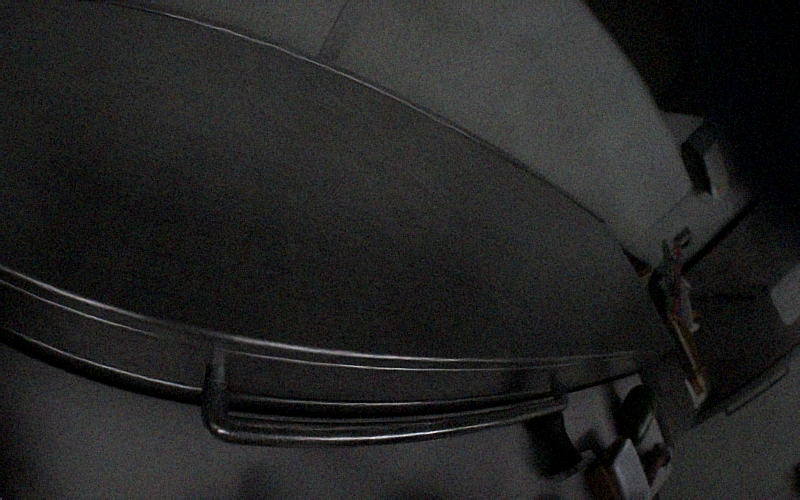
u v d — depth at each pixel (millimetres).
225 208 171
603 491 284
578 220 608
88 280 98
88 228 109
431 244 261
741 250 1037
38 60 121
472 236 307
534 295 301
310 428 153
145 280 117
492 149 553
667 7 393
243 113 237
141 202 138
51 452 84
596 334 329
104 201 123
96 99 150
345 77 414
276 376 168
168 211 146
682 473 1295
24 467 59
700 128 636
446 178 361
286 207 199
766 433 863
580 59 492
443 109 548
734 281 1045
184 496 131
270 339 139
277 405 209
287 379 174
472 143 514
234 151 204
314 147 260
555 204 573
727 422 1175
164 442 148
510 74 509
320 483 190
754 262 958
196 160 179
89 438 112
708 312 1142
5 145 83
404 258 231
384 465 225
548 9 417
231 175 189
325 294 174
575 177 730
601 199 812
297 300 162
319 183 233
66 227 100
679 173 784
